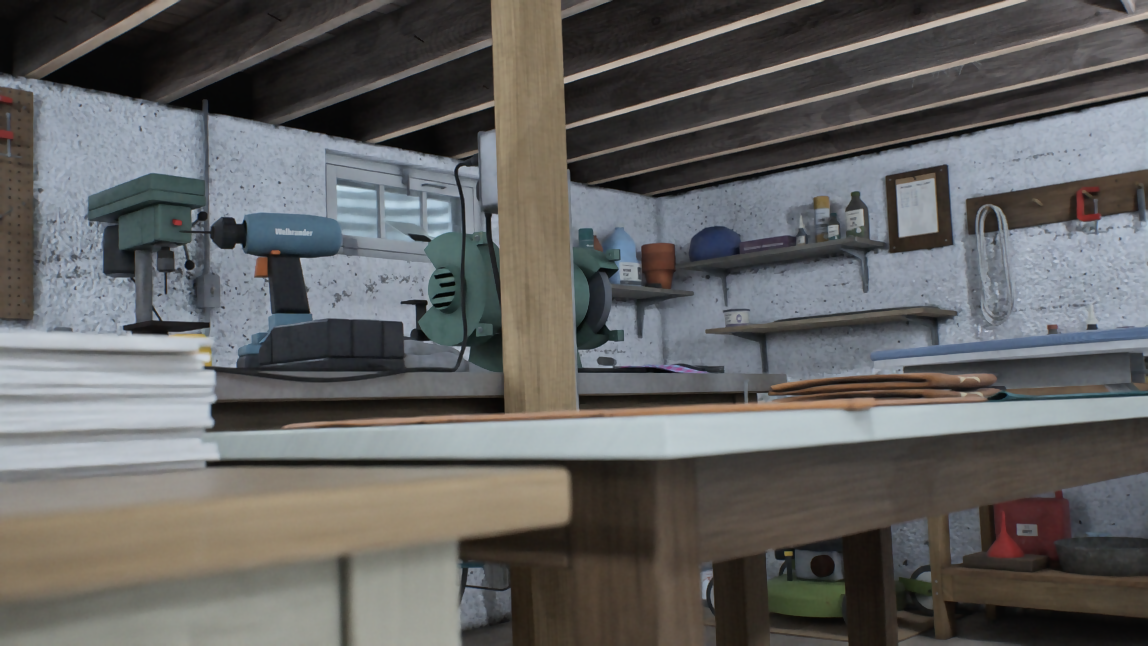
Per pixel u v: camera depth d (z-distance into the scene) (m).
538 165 1.378
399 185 4.304
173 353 0.641
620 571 0.588
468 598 4.301
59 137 3.299
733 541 0.637
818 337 4.775
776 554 4.263
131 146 3.463
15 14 3.284
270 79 3.828
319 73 3.630
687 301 5.251
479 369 1.455
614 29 3.322
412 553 0.454
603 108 3.893
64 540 0.320
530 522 0.457
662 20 3.198
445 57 3.215
